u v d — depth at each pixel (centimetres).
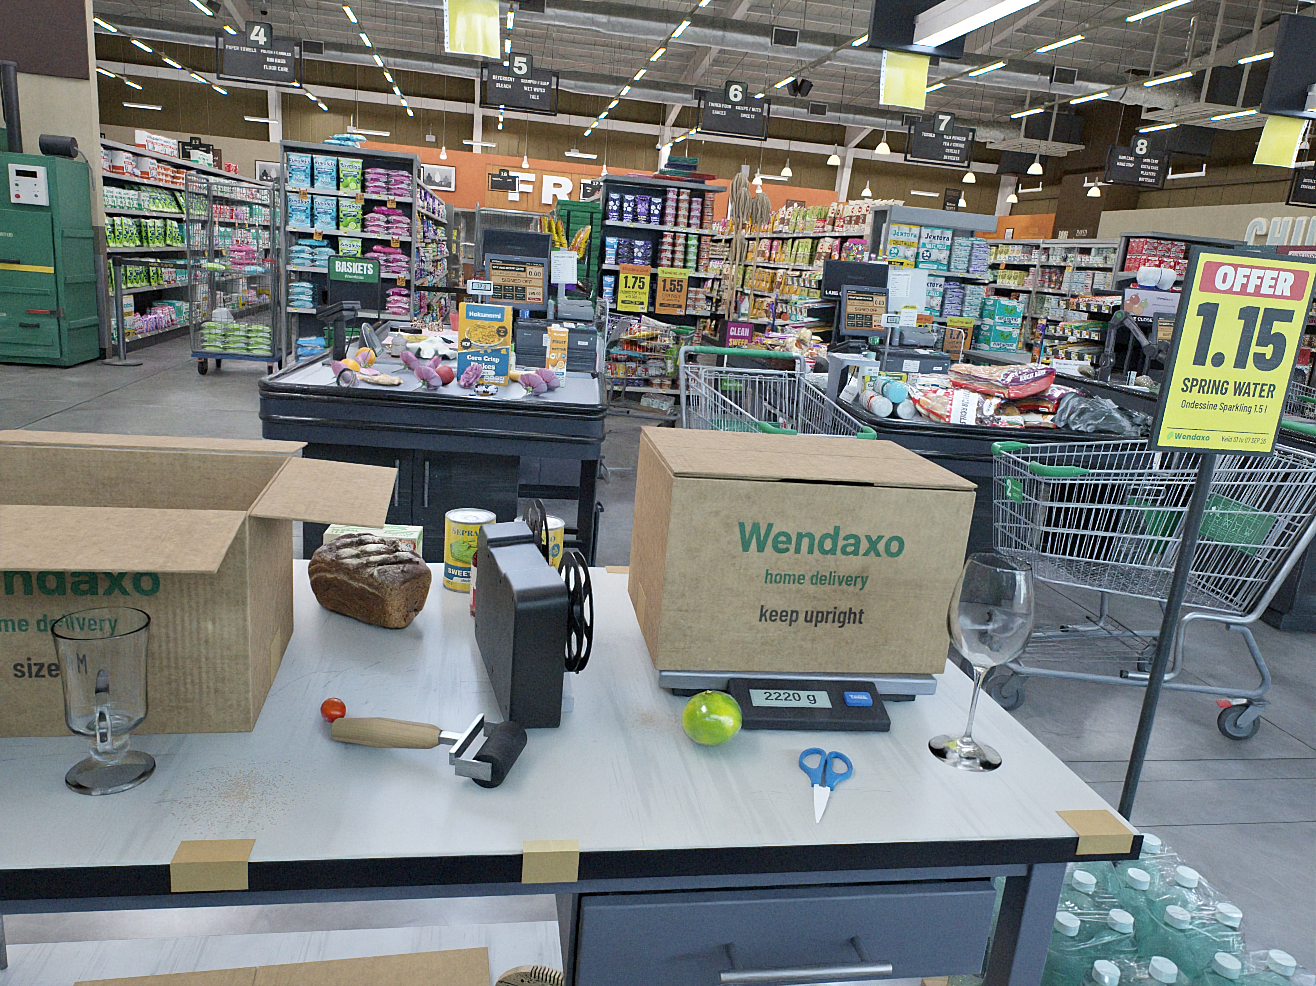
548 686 97.7
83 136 819.0
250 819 81.0
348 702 102.6
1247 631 294.9
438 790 87.8
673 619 106.7
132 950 149.5
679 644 107.7
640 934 88.0
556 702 98.5
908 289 578.0
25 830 77.0
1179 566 156.8
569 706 104.3
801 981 92.6
